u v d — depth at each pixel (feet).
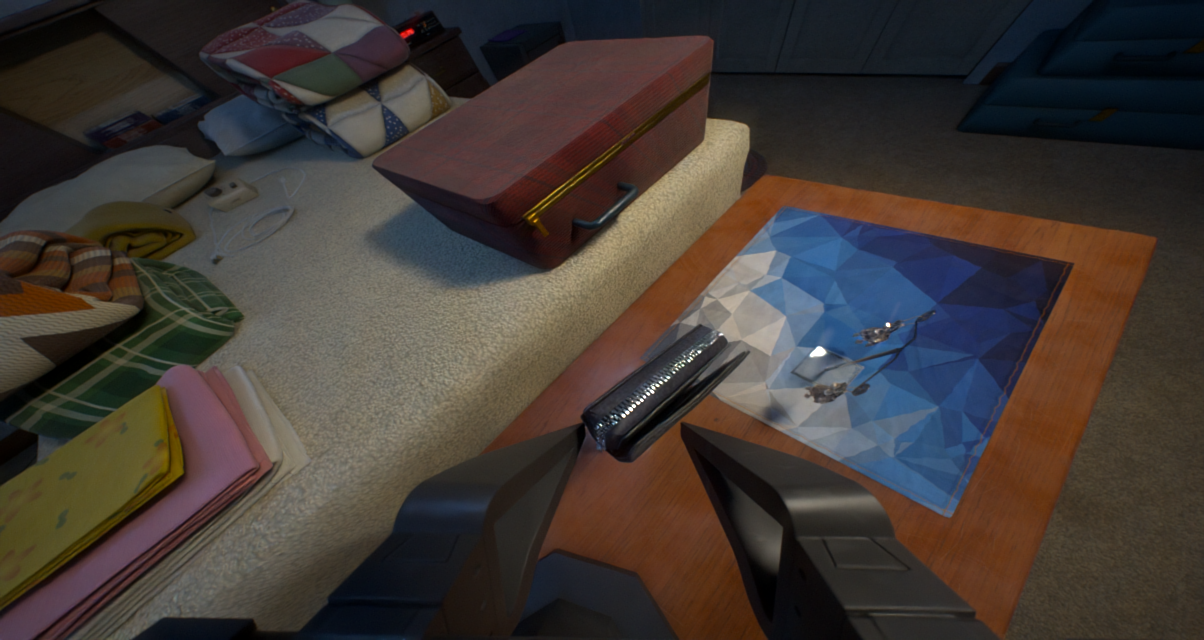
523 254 1.243
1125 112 2.909
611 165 1.177
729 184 1.873
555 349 1.504
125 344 1.353
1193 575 1.634
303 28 1.990
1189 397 2.006
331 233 1.951
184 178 2.729
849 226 1.280
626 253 1.459
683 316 1.223
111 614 0.895
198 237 2.400
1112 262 0.989
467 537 0.176
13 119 2.669
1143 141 3.011
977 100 3.896
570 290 1.328
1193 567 1.649
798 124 4.428
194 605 0.914
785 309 1.144
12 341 1.062
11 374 1.095
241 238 2.202
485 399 1.302
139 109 3.338
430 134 1.265
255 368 1.415
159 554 0.884
